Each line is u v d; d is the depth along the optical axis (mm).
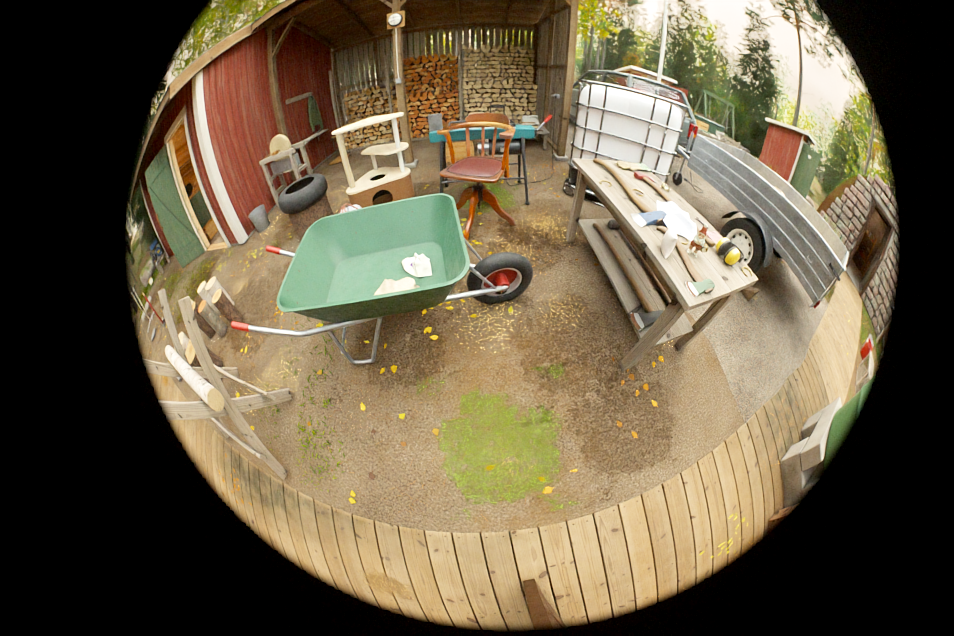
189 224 1092
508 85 3662
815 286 699
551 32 2792
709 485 438
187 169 1573
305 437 614
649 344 872
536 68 4013
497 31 3507
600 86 1781
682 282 695
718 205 2639
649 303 1133
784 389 667
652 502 486
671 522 349
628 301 1196
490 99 3791
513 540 425
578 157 2214
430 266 1106
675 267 752
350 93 3410
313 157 3244
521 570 275
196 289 966
